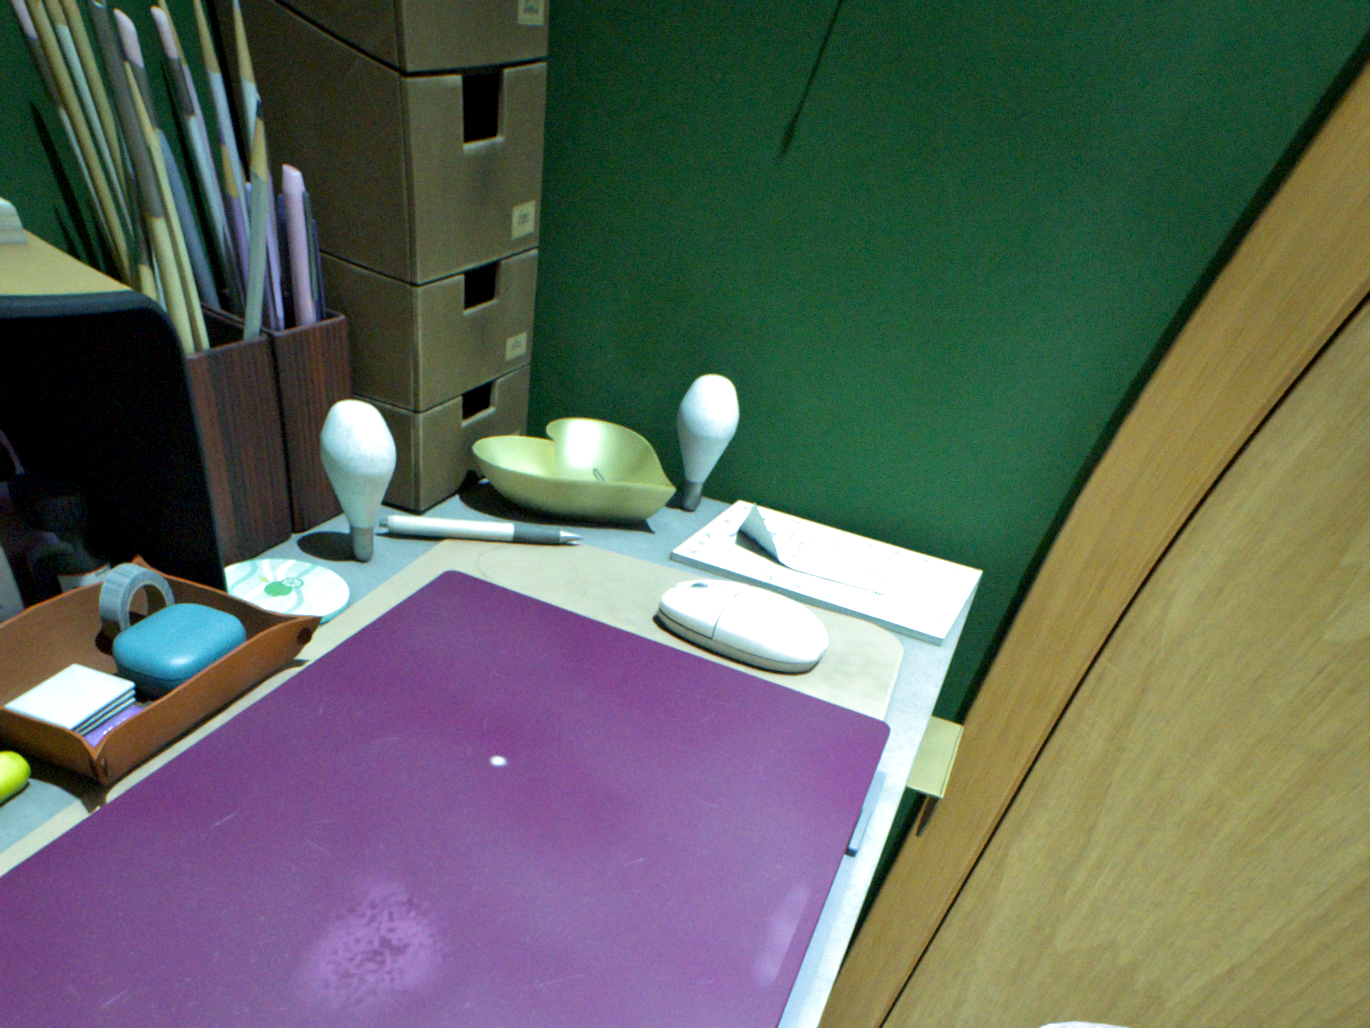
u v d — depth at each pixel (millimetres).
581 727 404
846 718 442
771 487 696
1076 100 555
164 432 434
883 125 578
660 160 620
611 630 468
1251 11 537
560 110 631
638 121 617
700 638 531
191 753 351
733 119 599
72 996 266
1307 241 546
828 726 435
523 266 638
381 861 326
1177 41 544
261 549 561
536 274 679
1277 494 602
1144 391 581
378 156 519
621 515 648
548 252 669
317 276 543
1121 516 612
